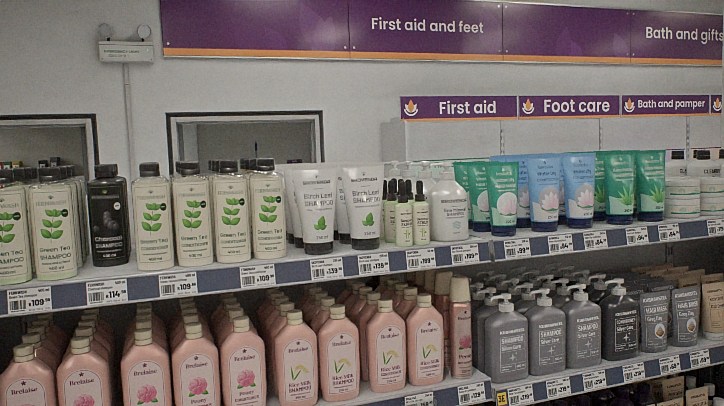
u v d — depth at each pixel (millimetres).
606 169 1312
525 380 1243
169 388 1017
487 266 1637
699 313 1508
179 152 3762
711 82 5043
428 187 1267
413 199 1273
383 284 1360
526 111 4113
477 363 1289
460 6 4173
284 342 1072
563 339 1278
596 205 1384
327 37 3868
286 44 3782
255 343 1052
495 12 4270
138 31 3419
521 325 1236
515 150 4341
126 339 1097
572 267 1490
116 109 3492
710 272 1923
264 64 3763
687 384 1629
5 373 928
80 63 3410
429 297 1168
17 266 916
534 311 1267
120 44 3405
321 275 1055
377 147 4063
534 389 1233
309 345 1086
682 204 1377
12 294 896
